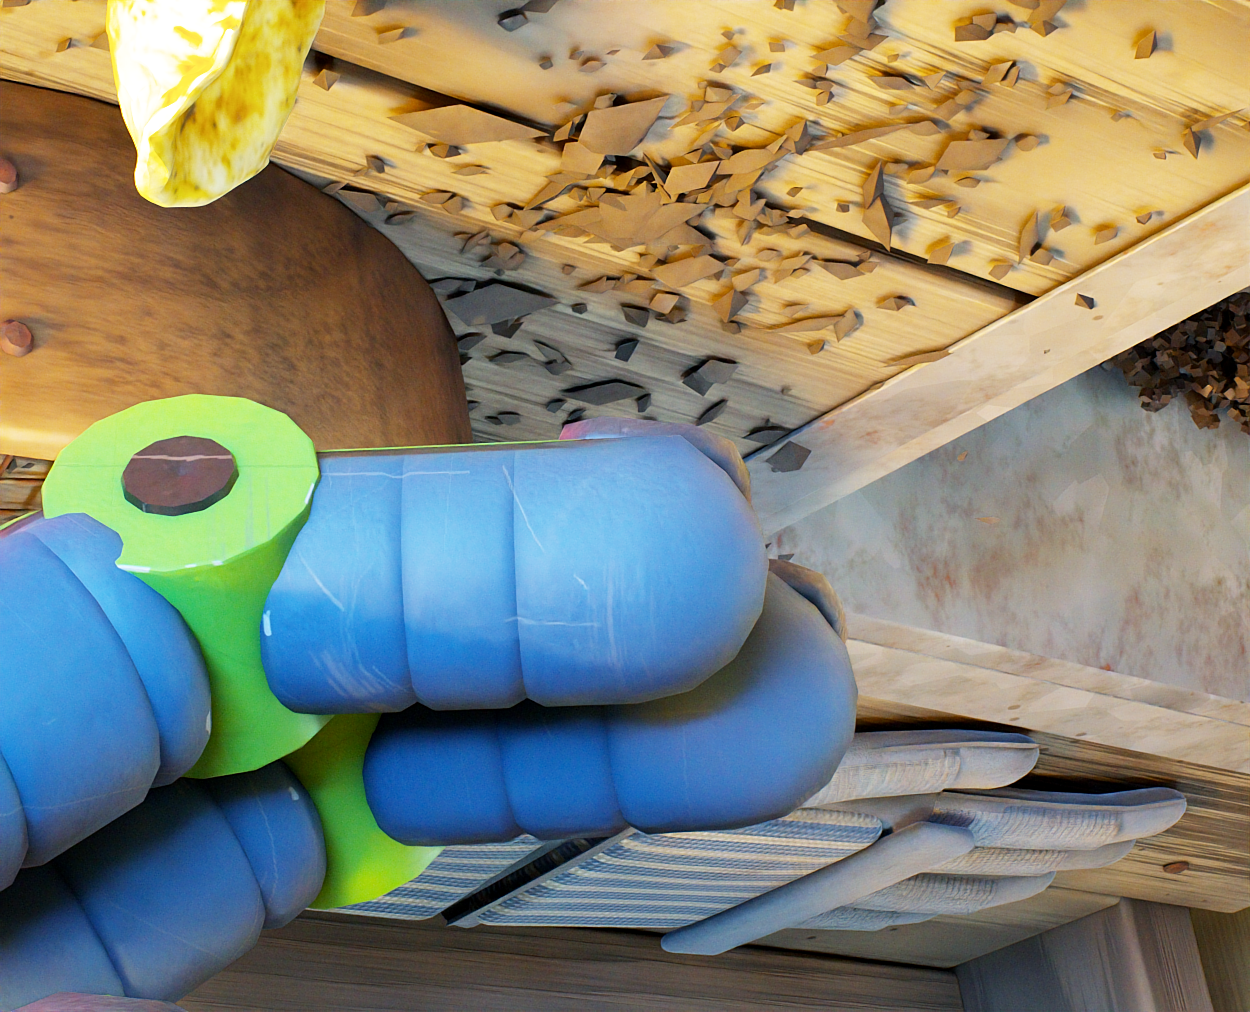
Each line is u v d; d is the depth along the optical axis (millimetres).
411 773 175
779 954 1026
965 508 797
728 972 1006
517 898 857
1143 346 827
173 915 171
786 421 659
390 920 918
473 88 525
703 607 160
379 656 161
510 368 619
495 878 862
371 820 179
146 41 425
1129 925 1039
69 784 156
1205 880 1027
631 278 588
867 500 773
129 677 157
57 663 156
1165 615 847
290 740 167
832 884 877
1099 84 552
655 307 599
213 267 512
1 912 168
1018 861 919
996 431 810
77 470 165
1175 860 1001
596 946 971
